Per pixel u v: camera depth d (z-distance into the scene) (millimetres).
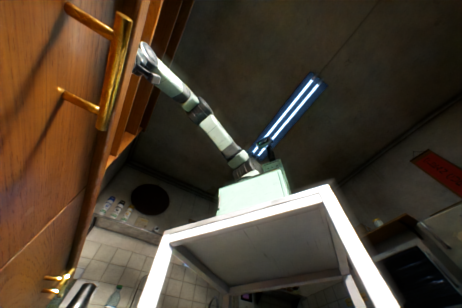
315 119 2345
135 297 1718
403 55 1933
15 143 171
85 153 307
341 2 1693
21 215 234
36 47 146
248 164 840
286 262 600
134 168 2703
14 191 201
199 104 798
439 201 1901
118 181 2426
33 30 139
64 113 210
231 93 2170
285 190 598
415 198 2064
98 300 1587
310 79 2034
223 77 2068
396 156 2420
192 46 1897
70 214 382
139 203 2327
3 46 127
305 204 405
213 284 644
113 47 165
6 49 130
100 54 219
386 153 2546
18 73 143
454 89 2132
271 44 1879
